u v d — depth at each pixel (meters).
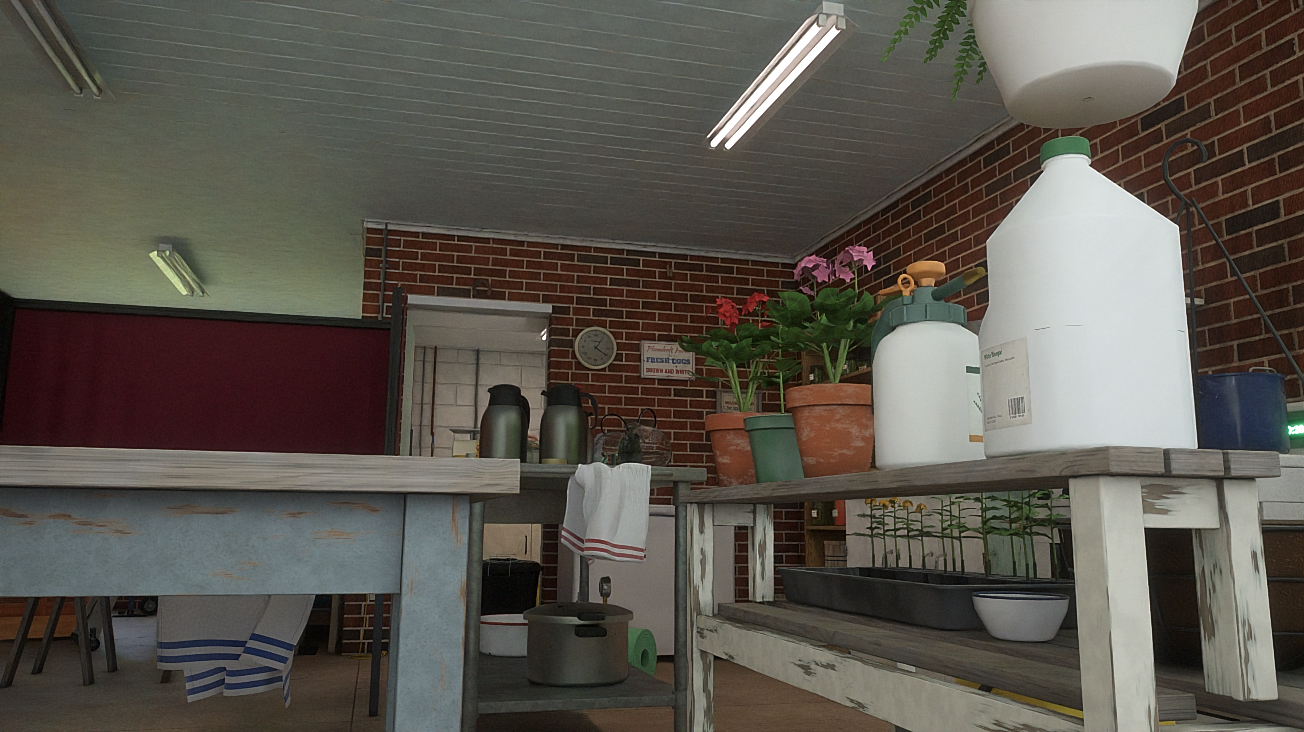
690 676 1.658
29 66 3.972
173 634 1.563
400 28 3.641
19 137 4.708
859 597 1.450
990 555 3.335
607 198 5.508
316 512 1.069
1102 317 0.805
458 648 1.066
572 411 2.919
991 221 4.484
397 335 3.996
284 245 6.496
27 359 4.319
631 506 2.730
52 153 4.909
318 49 3.808
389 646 1.563
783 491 1.302
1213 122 3.293
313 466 1.019
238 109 4.367
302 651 5.595
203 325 4.529
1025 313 0.835
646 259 6.361
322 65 3.941
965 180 4.709
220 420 4.484
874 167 4.999
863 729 3.592
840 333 1.294
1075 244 0.817
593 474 2.713
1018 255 0.848
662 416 6.216
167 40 3.748
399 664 1.047
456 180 5.242
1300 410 2.726
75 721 3.608
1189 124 3.392
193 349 4.500
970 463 0.893
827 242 6.131
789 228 6.029
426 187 5.355
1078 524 0.761
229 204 5.670
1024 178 4.271
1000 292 0.871
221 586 1.032
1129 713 0.715
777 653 1.324
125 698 4.088
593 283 6.237
